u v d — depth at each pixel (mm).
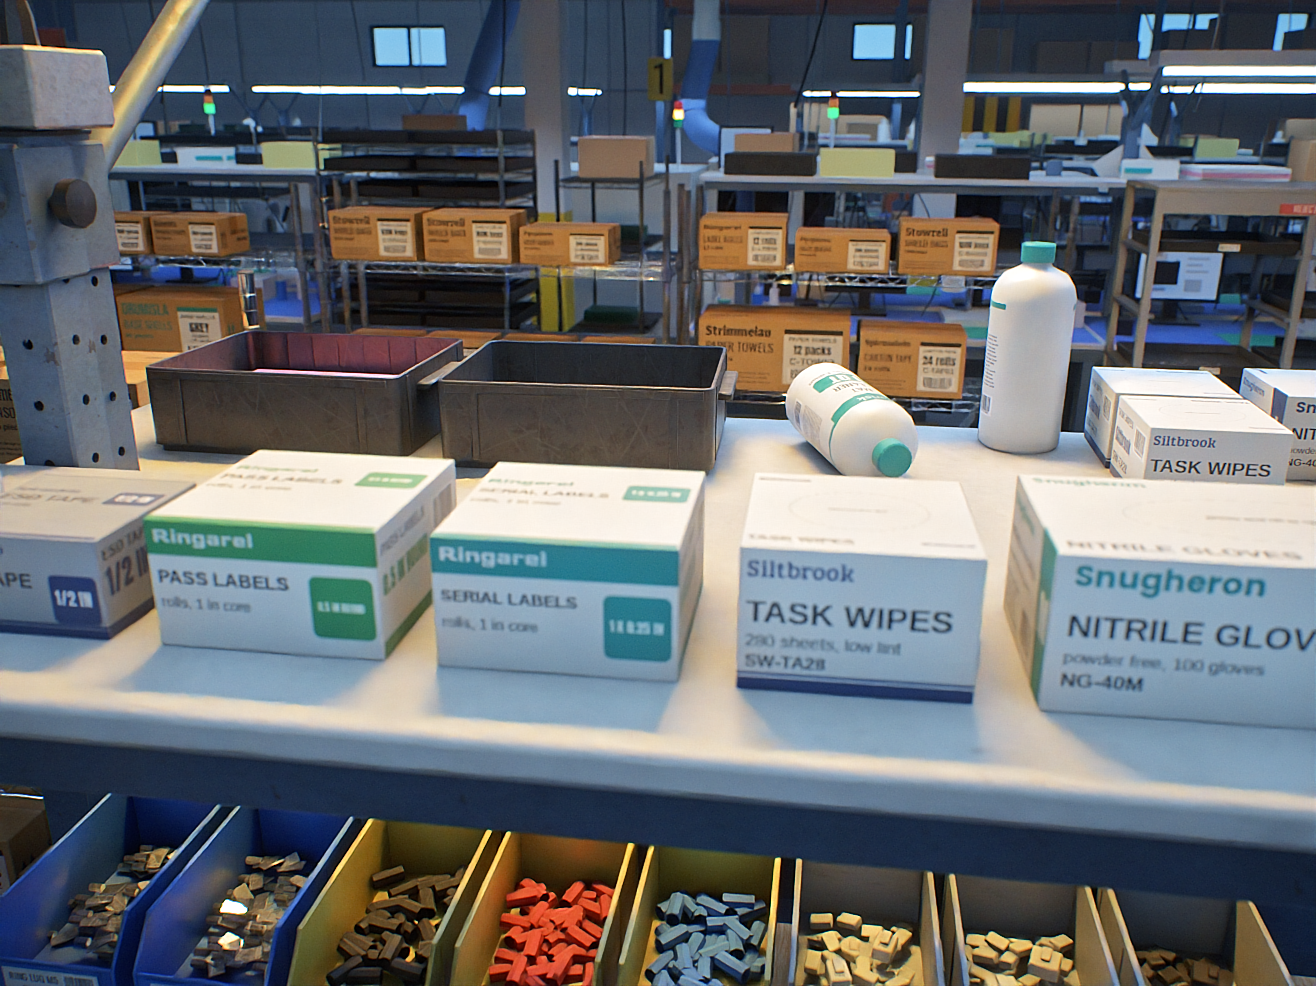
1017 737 538
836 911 945
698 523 655
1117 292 3841
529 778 536
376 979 855
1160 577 531
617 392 1085
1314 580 522
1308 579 522
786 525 582
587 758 528
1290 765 517
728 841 555
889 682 568
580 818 563
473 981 849
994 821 508
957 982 818
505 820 570
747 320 3708
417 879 963
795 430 1274
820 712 559
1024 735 540
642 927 878
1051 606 544
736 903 924
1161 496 614
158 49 1064
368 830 942
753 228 3609
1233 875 521
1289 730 546
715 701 569
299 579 598
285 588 601
